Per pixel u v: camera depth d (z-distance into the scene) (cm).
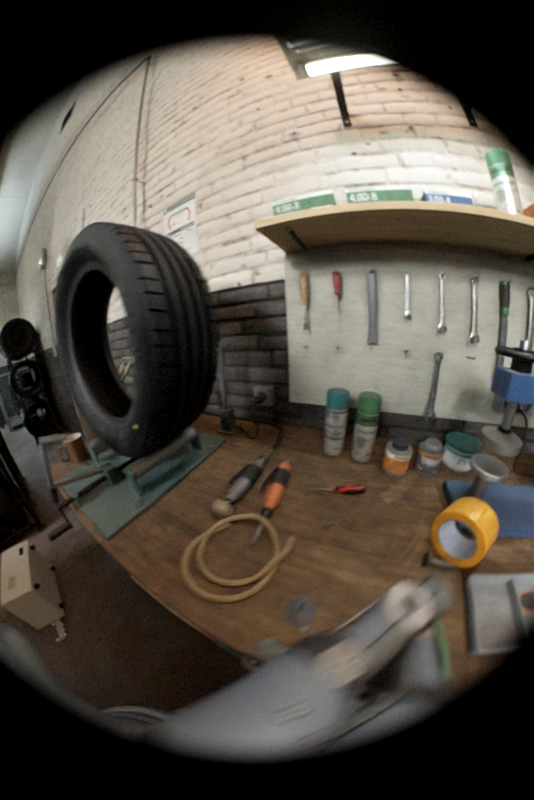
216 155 56.1
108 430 53.3
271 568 30.0
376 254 49.0
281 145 46.2
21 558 59.9
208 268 77.7
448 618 14.9
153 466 51.0
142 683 39.2
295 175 49.8
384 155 34.8
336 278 54.5
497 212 17.4
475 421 48.6
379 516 37.8
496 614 10.9
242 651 17.9
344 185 45.3
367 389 64.4
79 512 41.3
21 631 38.3
